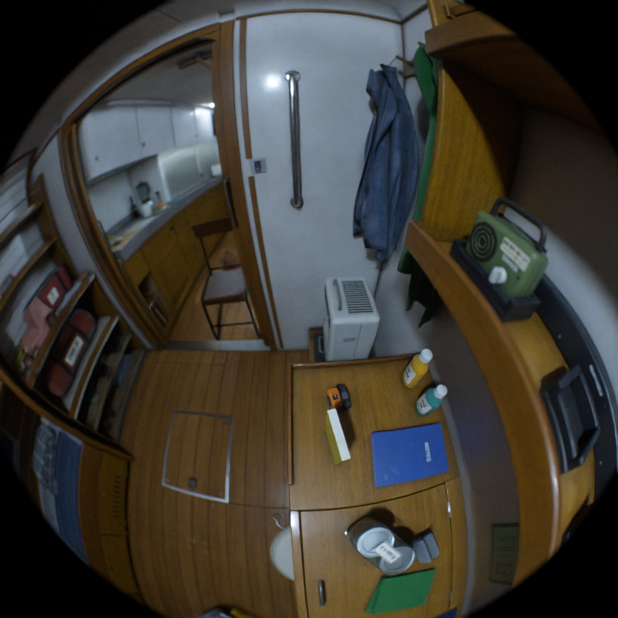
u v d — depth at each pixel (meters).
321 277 1.122
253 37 0.261
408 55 0.302
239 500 0.821
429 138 0.294
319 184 0.772
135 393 1.227
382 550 0.201
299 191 0.789
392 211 0.683
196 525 0.643
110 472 0.580
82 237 0.705
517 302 0.171
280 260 1.031
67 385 0.634
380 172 0.590
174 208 1.585
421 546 0.216
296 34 0.273
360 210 0.766
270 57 0.353
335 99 0.511
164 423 1.104
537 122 0.095
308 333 1.393
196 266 2.163
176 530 0.573
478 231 0.229
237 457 1.016
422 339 0.689
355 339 0.927
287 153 0.669
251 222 0.873
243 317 1.824
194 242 2.084
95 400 0.853
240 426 1.162
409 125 0.466
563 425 0.074
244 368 1.467
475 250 0.243
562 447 0.064
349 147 0.659
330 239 0.963
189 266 2.003
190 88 0.847
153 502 0.671
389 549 0.200
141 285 1.442
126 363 1.324
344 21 0.213
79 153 0.392
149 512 0.603
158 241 1.428
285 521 0.751
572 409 0.084
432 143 0.295
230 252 2.045
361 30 0.247
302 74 0.426
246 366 1.479
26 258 0.376
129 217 1.525
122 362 1.298
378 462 0.423
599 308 0.089
